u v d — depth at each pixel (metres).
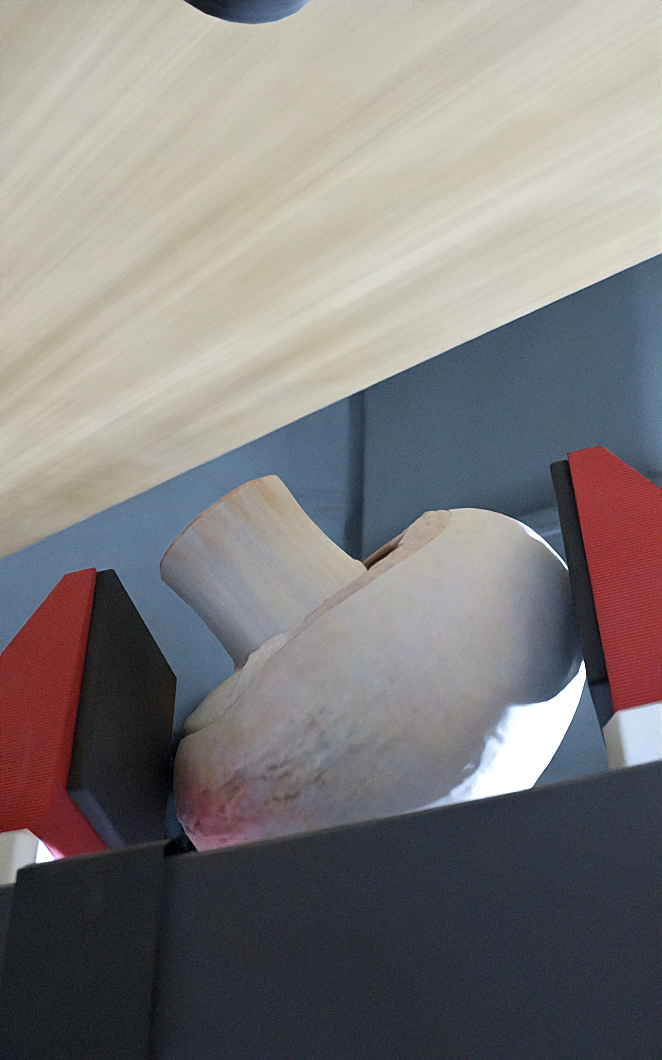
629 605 0.128
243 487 0.153
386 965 0.088
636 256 0.236
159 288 0.246
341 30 0.162
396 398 2.202
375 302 0.257
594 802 0.091
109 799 0.141
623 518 0.137
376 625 0.139
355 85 0.176
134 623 0.160
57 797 0.134
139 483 0.399
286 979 0.089
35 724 0.141
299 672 0.140
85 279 0.241
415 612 0.139
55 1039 0.089
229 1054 0.086
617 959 0.083
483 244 0.230
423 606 0.140
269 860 0.096
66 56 0.166
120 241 0.225
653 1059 0.078
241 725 0.142
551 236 0.227
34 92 0.174
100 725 0.143
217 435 0.349
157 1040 0.088
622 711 0.115
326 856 0.095
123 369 0.293
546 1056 0.080
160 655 0.165
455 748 0.136
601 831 0.090
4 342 0.272
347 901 0.092
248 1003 0.088
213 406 0.323
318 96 0.178
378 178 0.204
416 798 0.137
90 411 0.324
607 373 1.759
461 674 0.137
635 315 1.723
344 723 0.136
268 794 0.139
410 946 0.088
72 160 0.194
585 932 0.085
